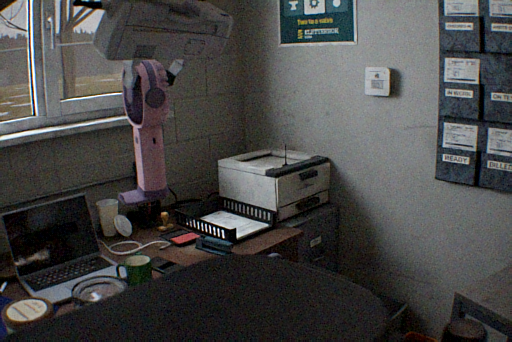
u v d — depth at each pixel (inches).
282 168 76.30
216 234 67.59
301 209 77.66
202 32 23.55
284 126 90.06
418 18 66.21
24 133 63.79
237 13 91.30
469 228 67.16
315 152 85.97
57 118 70.22
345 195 83.06
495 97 59.08
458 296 34.86
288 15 83.54
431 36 65.42
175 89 83.50
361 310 12.41
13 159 63.30
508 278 36.08
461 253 68.82
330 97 81.08
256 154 87.29
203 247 64.46
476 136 63.56
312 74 82.78
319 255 81.78
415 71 68.65
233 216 77.25
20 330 11.26
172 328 11.82
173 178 86.29
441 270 71.90
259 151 89.18
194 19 21.63
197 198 91.32
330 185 85.03
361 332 11.34
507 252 63.07
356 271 84.55
